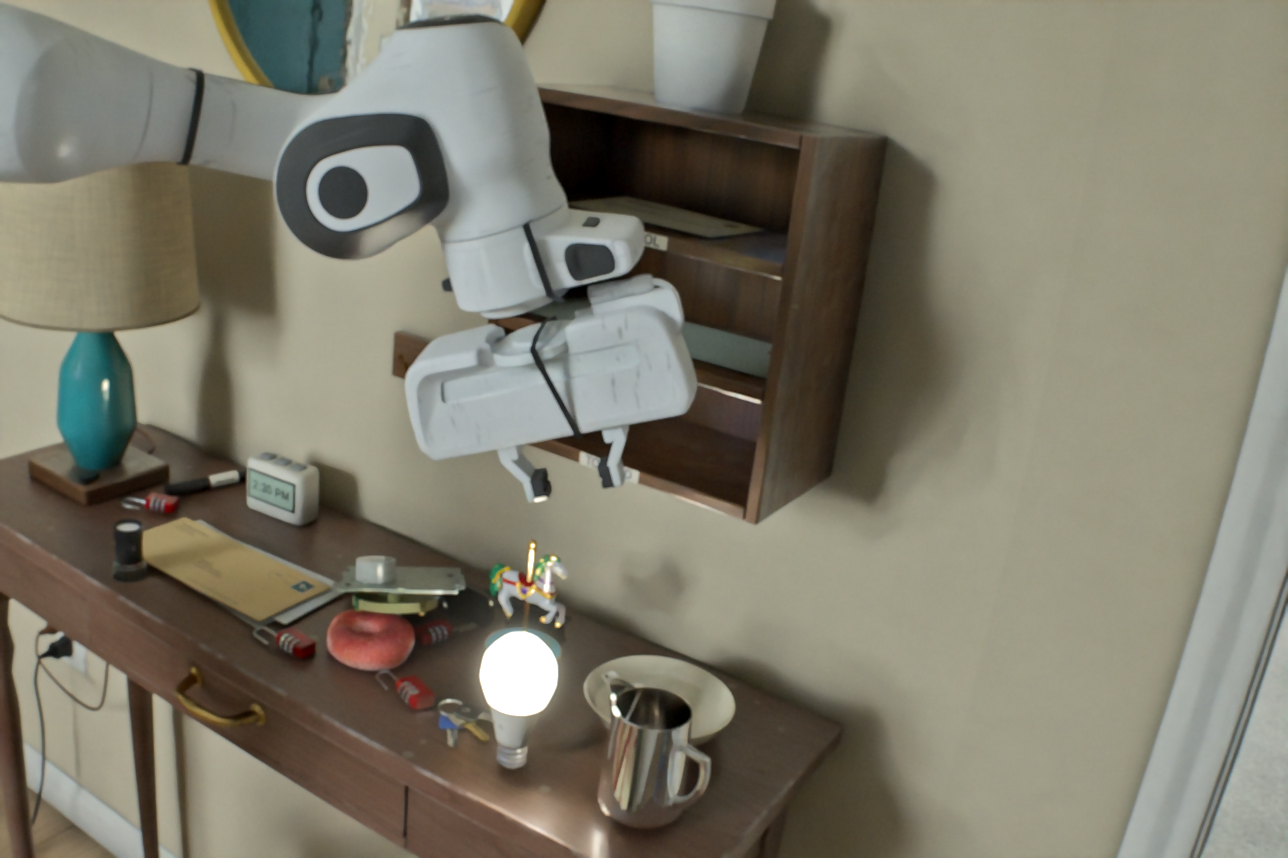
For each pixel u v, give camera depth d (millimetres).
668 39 958
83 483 1352
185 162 807
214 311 1511
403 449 1384
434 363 803
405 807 1057
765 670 1192
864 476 1092
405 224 730
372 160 707
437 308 1312
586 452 1047
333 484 1460
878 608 1113
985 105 961
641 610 1256
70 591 1286
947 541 1063
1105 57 902
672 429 1135
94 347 1346
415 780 988
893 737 1133
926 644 1095
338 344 1404
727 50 950
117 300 1256
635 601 1257
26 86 670
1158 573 968
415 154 710
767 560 1164
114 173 1222
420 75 710
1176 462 942
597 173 1142
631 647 1227
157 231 1276
